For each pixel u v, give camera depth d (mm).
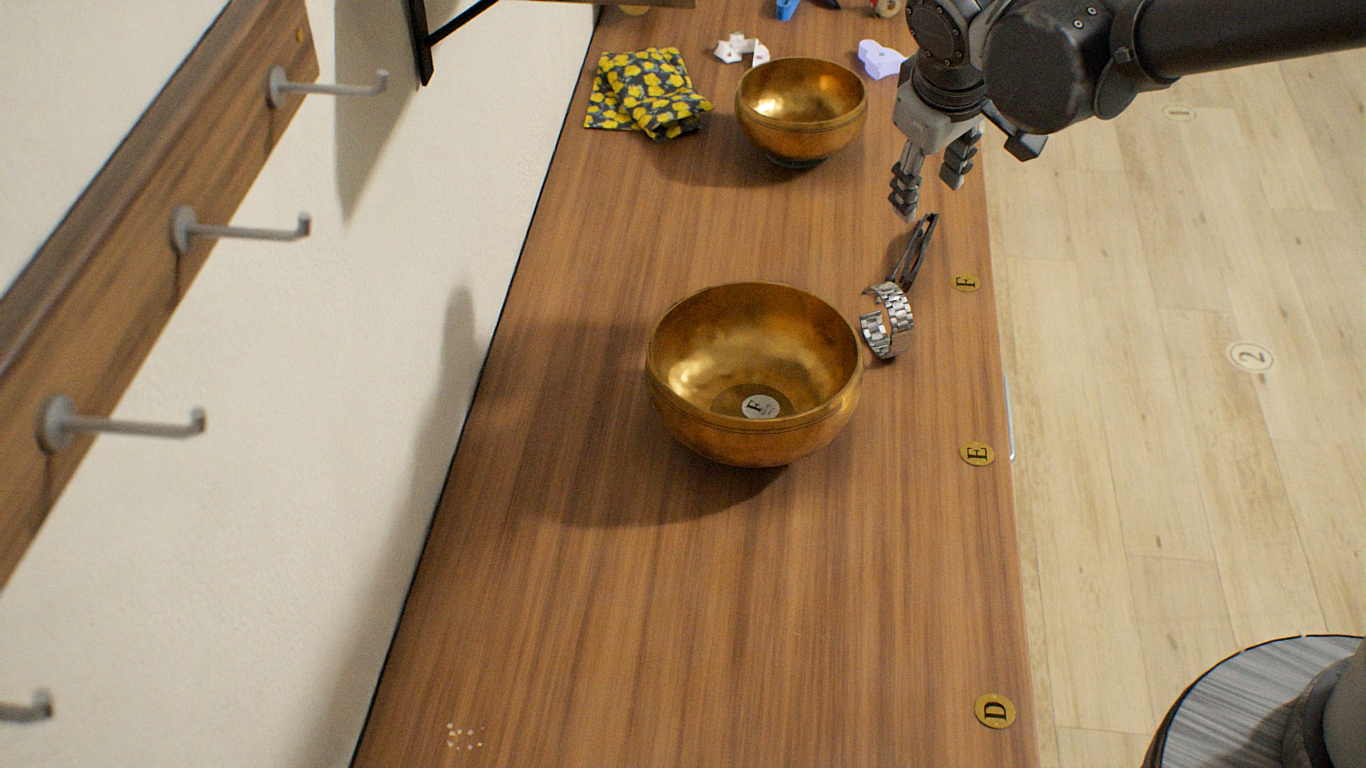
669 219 1459
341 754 956
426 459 1121
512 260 1392
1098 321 2565
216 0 676
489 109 1249
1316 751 994
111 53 580
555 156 1551
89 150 568
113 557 613
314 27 807
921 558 1108
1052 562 2131
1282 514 2204
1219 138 3031
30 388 498
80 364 531
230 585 743
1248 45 835
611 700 1008
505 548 1118
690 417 1105
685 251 1417
